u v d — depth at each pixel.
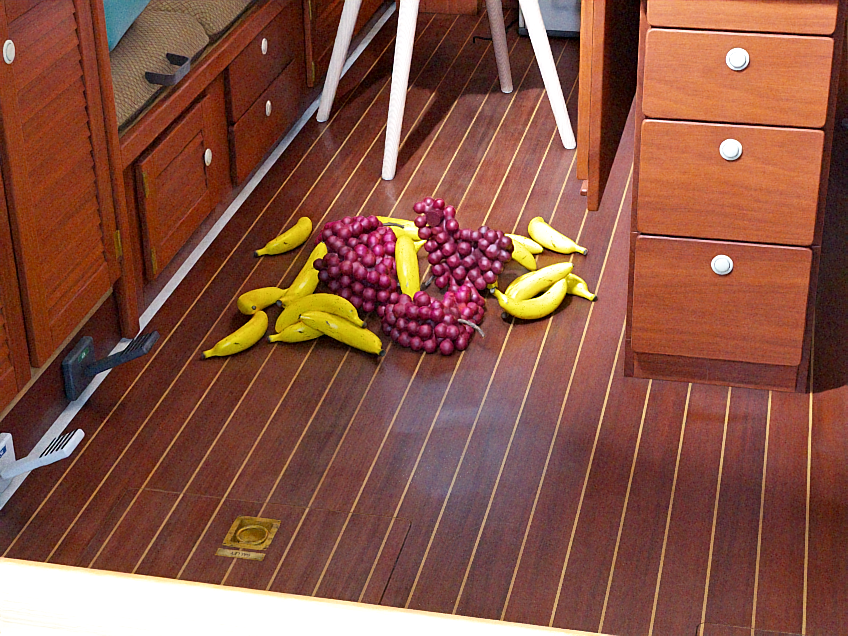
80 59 2.509
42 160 2.407
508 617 2.119
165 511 2.346
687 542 2.257
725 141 2.420
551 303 2.842
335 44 3.605
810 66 2.342
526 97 3.823
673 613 2.121
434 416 2.564
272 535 2.288
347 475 2.421
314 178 3.417
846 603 2.133
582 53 2.396
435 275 2.916
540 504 2.345
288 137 3.625
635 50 2.883
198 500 2.370
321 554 2.248
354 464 2.447
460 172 3.432
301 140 3.608
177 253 3.030
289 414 2.578
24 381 2.406
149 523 2.321
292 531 2.297
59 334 2.512
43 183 2.424
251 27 3.264
